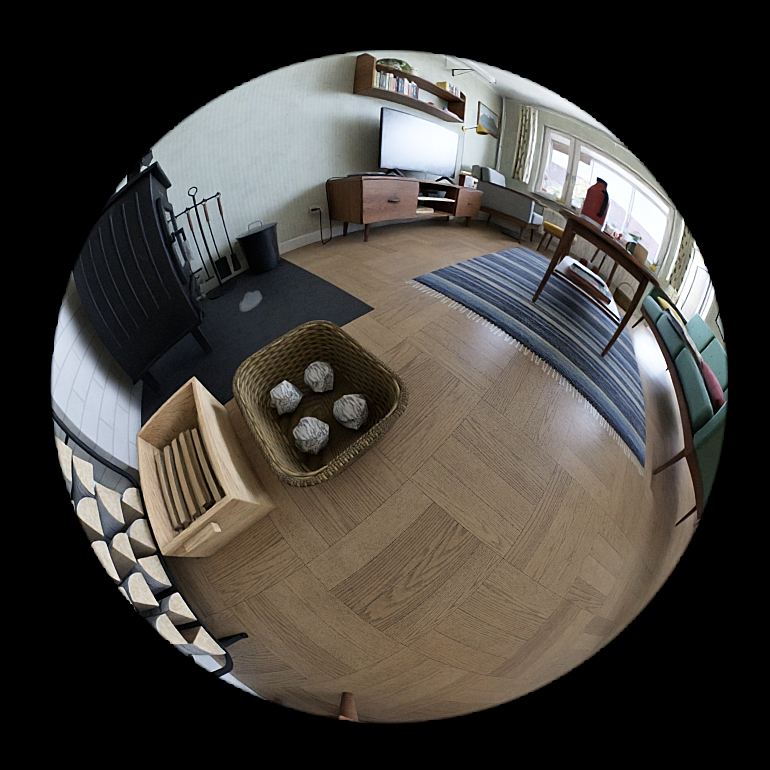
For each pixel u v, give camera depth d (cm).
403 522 34.0
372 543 31.5
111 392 23.7
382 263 92.5
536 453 41.6
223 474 23.4
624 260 34.2
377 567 28.7
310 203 94.0
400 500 36.5
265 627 16.1
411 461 41.1
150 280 24.5
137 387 42.3
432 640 18.1
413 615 22.4
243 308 70.9
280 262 97.6
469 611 22.0
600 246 40.7
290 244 106.9
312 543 30.5
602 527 26.9
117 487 17.3
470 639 17.0
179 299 36.3
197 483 25.4
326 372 44.8
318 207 98.0
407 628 20.4
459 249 115.1
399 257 98.2
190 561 20.6
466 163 130.9
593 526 28.0
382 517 34.5
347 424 41.0
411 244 113.3
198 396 30.4
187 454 28.1
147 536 12.5
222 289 81.3
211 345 58.7
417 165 95.6
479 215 216.2
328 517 33.9
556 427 45.4
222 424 35.9
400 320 65.9
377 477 39.0
